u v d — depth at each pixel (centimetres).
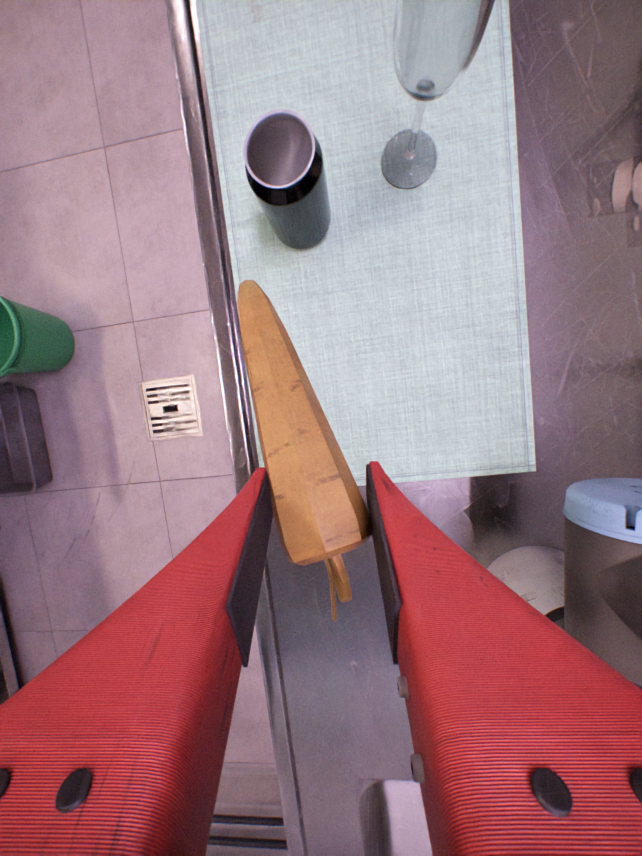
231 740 141.3
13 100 123.1
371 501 11.1
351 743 45.7
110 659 6.5
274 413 12.3
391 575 7.9
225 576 8.1
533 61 34.5
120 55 116.8
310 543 10.8
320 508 10.9
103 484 135.6
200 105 38.4
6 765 5.1
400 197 37.2
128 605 7.6
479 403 38.6
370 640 43.7
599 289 36.0
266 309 14.2
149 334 126.4
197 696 6.0
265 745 139.6
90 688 6.0
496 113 35.3
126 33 115.8
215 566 8.4
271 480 11.8
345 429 40.8
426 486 40.6
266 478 12.2
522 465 38.7
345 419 40.6
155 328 125.9
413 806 72.1
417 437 39.8
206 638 6.8
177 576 8.2
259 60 37.5
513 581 36.7
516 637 6.2
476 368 38.2
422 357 38.8
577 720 5.1
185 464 130.4
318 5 36.2
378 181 37.3
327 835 47.7
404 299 38.3
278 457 11.8
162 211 120.9
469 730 5.1
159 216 121.2
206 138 39.0
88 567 140.6
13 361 107.3
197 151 38.7
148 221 121.9
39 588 144.7
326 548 10.6
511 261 36.6
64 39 118.5
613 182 34.7
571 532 24.9
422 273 37.8
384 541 8.9
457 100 35.6
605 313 36.2
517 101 35.0
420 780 5.8
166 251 122.3
